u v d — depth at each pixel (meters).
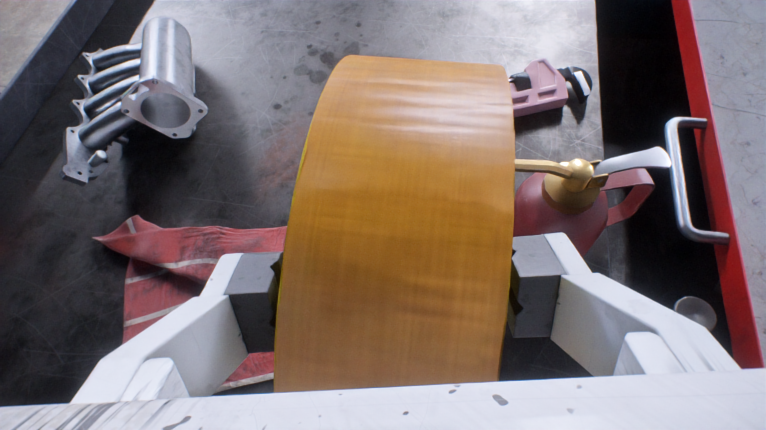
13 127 0.606
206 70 0.636
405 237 0.084
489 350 0.082
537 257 0.092
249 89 0.606
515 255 0.094
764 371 0.056
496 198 0.085
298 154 0.542
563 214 0.354
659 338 0.069
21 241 0.531
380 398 0.056
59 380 0.442
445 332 0.082
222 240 0.484
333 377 0.086
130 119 0.536
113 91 0.555
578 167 0.329
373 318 0.084
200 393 0.088
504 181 0.087
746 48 0.541
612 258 0.595
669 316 0.074
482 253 0.083
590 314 0.083
